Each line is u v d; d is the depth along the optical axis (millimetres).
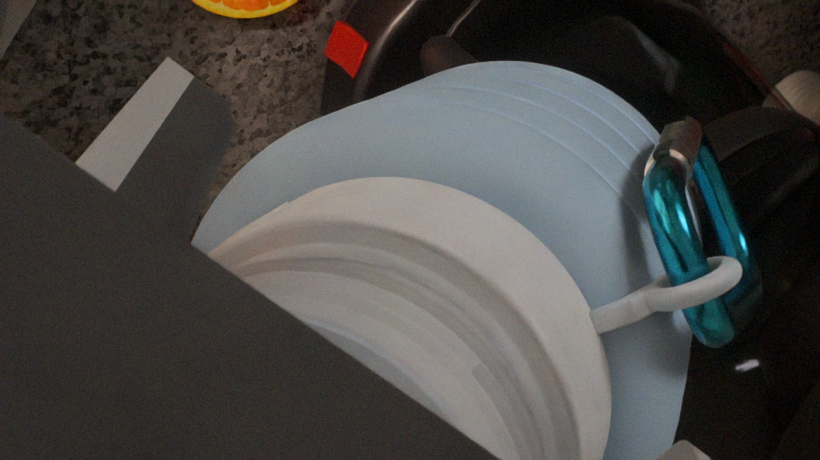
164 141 84
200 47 453
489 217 136
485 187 140
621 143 173
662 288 136
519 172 140
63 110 439
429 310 114
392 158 143
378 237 123
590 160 151
